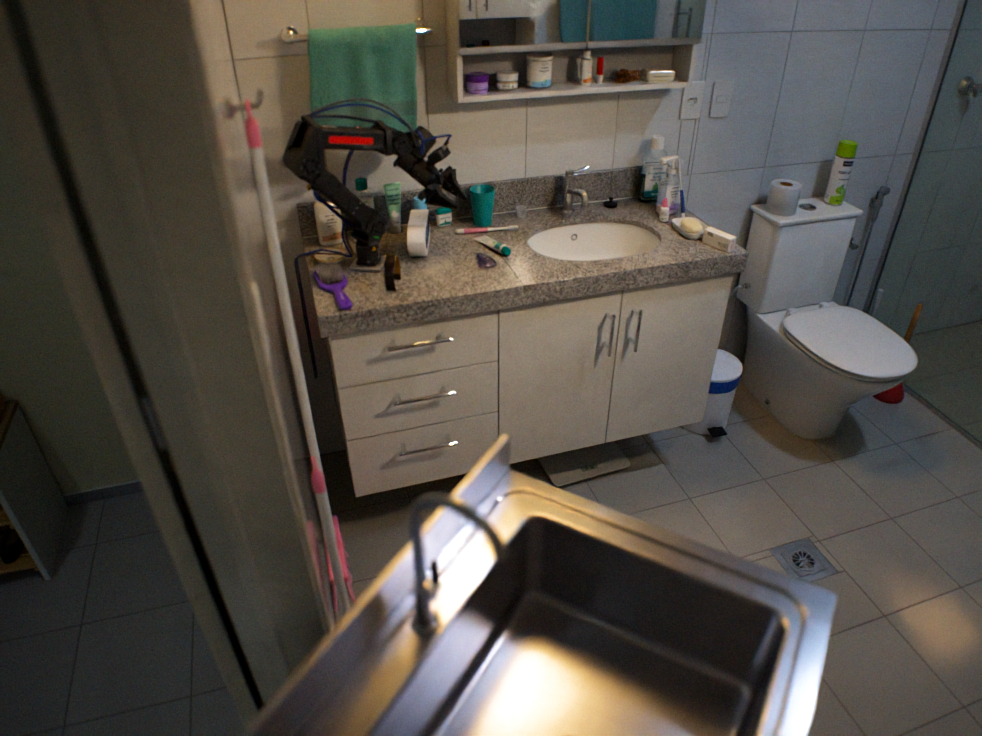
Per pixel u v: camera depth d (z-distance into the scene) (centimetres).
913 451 252.1
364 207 175.3
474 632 113.0
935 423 265.6
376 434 192.0
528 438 211.0
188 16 72.5
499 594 118.7
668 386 217.5
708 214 245.0
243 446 102.4
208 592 117.2
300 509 115.7
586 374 204.0
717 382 245.3
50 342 196.9
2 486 182.9
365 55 173.4
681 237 202.9
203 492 104.7
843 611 195.2
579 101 207.4
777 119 232.1
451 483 238.8
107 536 217.4
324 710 90.1
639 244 216.3
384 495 233.9
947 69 239.6
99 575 204.6
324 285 175.1
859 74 232.1
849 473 242.6
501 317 183.6
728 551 214.1
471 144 204.5
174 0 69.4
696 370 217.5
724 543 216.7
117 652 183.3
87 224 100.7
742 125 229.2
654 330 202.8
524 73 196.5
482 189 207.9
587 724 110.3
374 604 97.0
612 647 121.9
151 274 83.2
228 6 165.7
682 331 206.5
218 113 98.7
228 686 131.3
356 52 172.6
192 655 183.4
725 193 242.3
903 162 259.9
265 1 167.6
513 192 214.9
